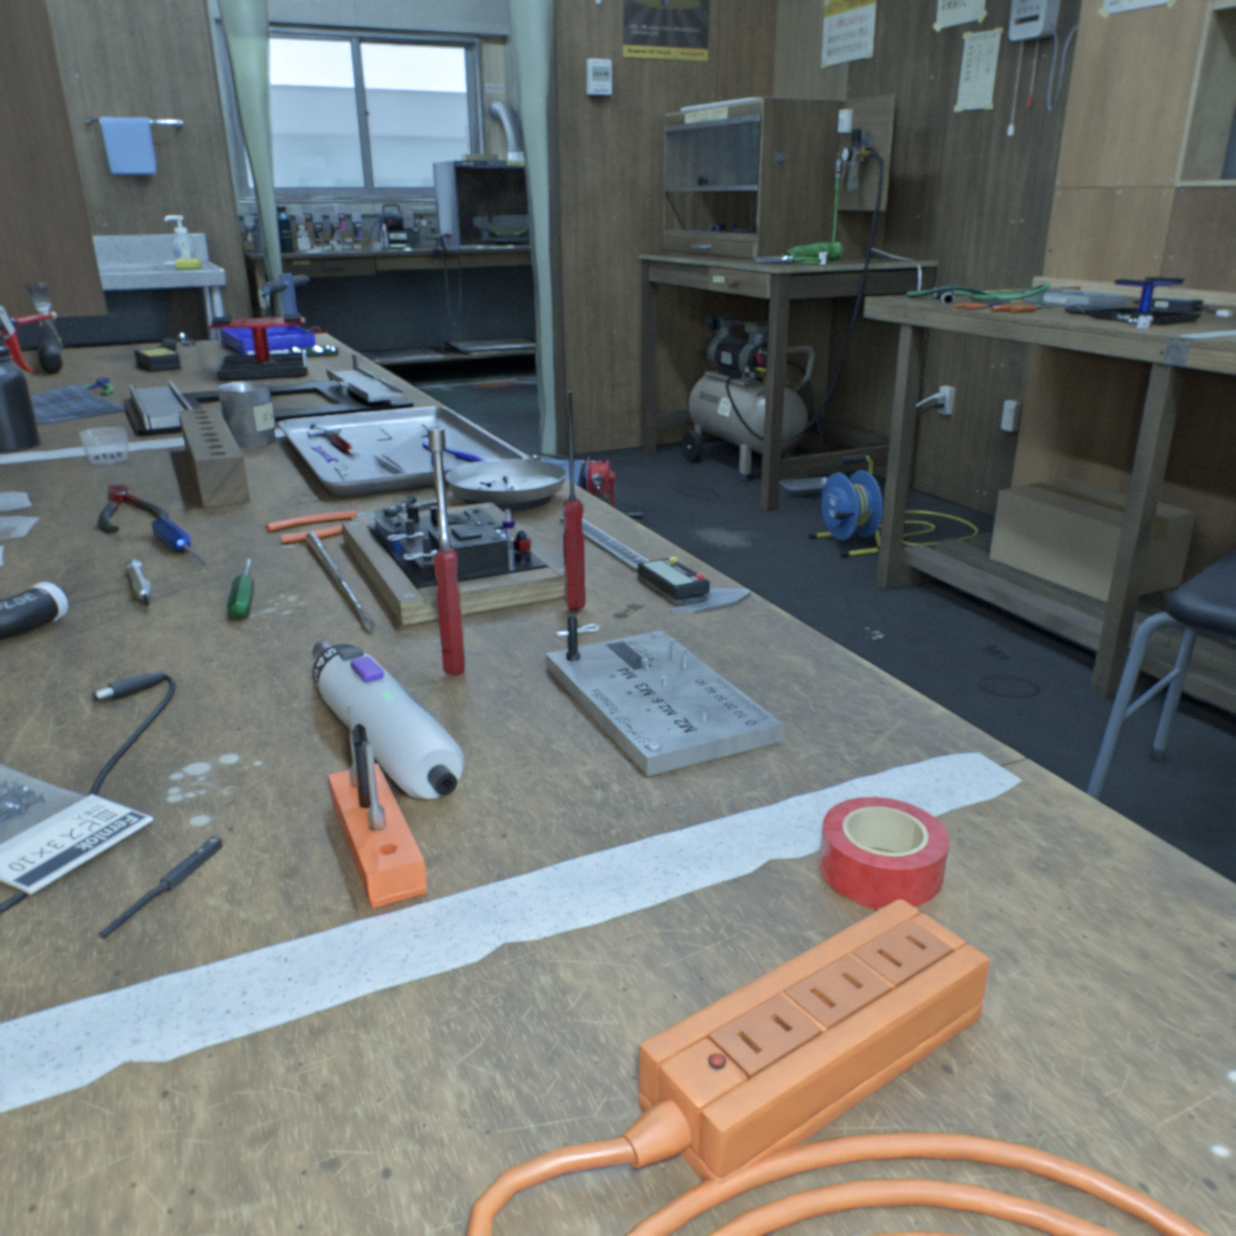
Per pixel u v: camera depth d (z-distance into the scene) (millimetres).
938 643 2463
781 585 2837
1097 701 2176
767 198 3396
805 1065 284
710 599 675
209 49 3247
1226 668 2129
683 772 479
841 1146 283
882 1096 306
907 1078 312
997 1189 277
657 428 4272
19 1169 285
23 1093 309
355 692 495
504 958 363
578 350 4134
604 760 489
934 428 3591
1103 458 2799
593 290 4072
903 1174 282
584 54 3741
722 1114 269
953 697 2199
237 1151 290
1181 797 1829
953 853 418
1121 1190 270
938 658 2384
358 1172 284
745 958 362
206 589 709
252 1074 316
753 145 4024
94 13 3092
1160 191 2514
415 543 703
